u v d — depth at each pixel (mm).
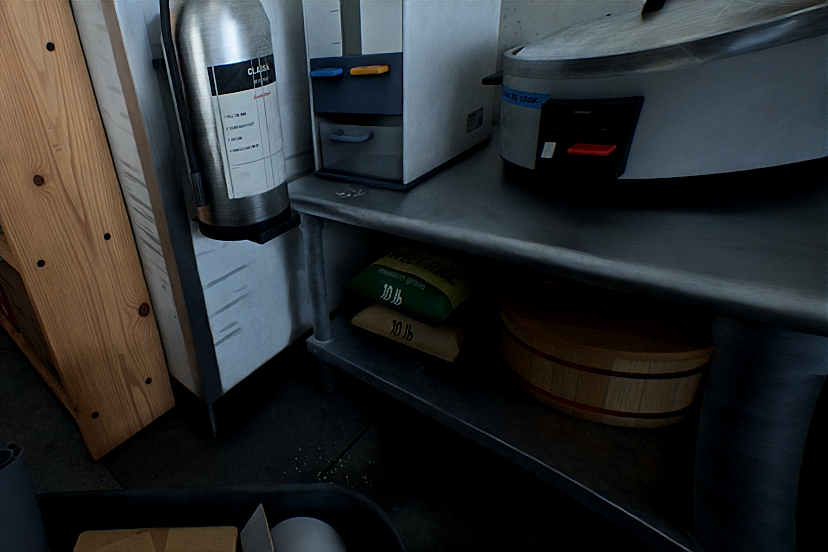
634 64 637
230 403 1120
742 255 564
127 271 1048
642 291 555
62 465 1110
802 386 566
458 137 963
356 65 857
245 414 1165
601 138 671
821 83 628
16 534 394
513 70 772
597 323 815
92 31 834
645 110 651
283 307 1185
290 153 1080
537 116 742
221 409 1103
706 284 527
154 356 1151
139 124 829
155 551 413
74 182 927
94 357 1041
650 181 683
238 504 437
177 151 877
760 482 622
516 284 949
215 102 709
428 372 994
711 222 632
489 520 866
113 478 1056
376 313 1120
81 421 1055
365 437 1059
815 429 853
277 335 1193
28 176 869
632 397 800
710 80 626
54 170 897
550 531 849
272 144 766
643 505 730
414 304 1013
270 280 1130
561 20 1029
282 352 1211
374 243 1403
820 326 498
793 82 625
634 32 669
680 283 535
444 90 885
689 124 646
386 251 1458
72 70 880
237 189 764
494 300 1139
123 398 1117
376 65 819
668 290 540
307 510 433
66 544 475
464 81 928
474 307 1079
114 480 1051
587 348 775
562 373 826
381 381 998
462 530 855
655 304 847
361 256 1372
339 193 914
